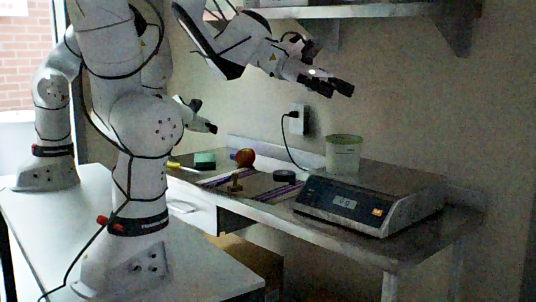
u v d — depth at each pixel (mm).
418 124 1603
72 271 1067
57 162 1618
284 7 1690
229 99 2271
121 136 931
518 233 1432
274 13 1651
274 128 2089
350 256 1250
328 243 1297
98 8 860
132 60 917
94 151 2405
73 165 1676
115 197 999
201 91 2414
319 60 1853
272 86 2055
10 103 4443
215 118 2370
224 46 1191
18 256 2954
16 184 1616
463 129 1498
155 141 905
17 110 4496
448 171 1556
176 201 1828
